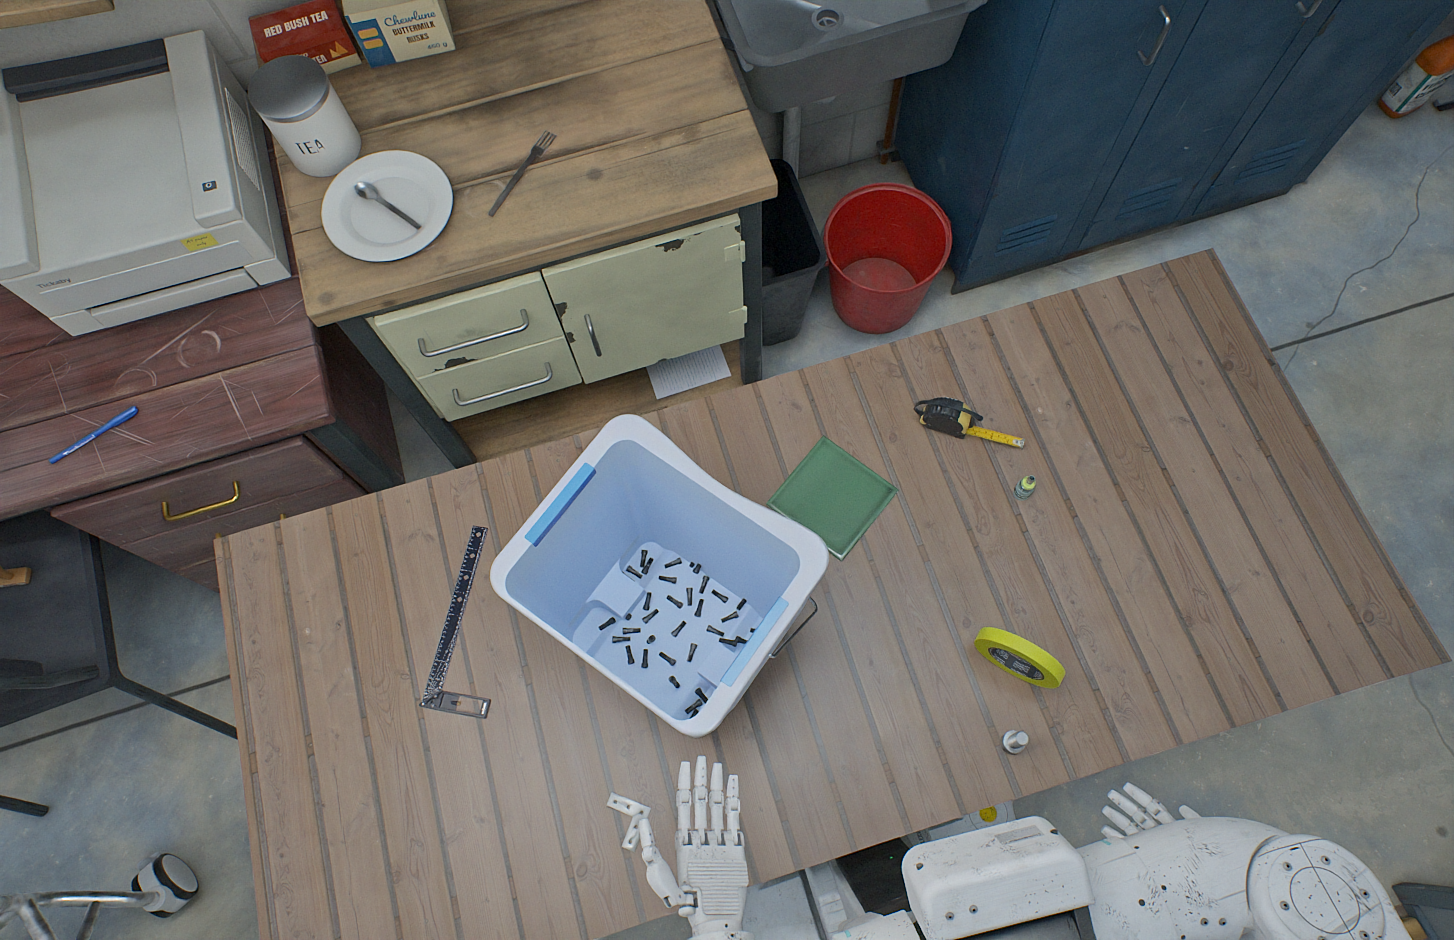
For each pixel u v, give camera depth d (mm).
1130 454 1576
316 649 1509
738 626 1482
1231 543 1521
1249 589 1496
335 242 1529
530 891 1382
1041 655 1350
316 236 1555
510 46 1675
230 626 1526
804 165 2592
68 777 2165
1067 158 2062
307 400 1635
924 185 2467
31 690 1742
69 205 1576
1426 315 2443
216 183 1547
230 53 1793
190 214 1564
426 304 1601
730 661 1436
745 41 1663
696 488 1238
